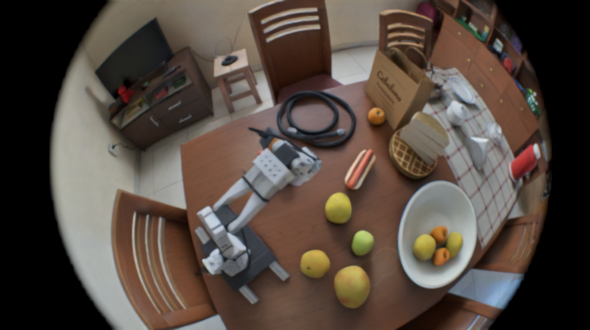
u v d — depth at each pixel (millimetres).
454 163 553
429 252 390
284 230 514
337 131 610
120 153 1214
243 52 1385
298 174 313
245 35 1460
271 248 495
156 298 307
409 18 693
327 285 443
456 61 1351
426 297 383
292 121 641
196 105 1449
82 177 624
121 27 672
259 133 354
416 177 519
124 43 710
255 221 528
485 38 888
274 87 1053
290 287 446
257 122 667
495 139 575
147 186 1412
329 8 1446
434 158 494
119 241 304
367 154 549
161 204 494
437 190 480
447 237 424
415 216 483
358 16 1595
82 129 661
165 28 1006
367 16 1609
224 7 1122
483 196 486
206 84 1659
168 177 1437
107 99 1033
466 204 437
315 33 913
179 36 1155
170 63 1170
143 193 1385
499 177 503
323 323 392
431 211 491
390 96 570
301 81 1105
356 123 641
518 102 702
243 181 294
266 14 736
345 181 534
